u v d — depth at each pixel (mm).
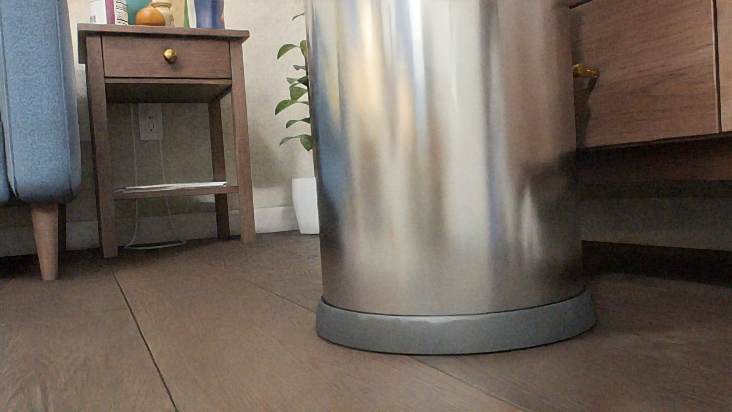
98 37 1547
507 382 420
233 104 1691
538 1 514
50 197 1121
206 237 2047
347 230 540
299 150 2187
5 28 1079
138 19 1623
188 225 2023
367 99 515
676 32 567
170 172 2011
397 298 513
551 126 523
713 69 537
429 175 498
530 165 509
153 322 703
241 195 1695
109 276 1164
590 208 1236
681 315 577
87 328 693
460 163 495
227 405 410
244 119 1697
